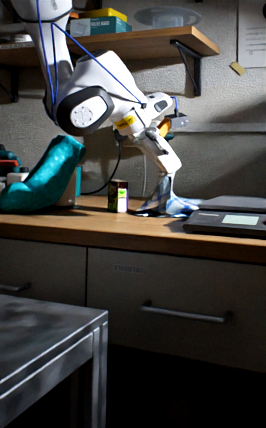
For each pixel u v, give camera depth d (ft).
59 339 1.857
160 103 3.006
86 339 2.027
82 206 3.658
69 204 3.528
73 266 2.632
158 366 4.488
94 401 2.077
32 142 5.201
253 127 4.219
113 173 4.510
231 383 4.215
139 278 2.474
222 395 4.240
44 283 2.699
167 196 3.128
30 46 4.257
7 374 1.562
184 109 4.538
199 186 4.435
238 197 3.108
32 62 4.951
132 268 2.492
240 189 4.285
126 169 4.739
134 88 2.922
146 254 2.467
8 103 5.360
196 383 4.337
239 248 2.265
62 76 3.016
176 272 2.398
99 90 2.740
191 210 3.103
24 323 2.024
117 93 2.820
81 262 2.613
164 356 4.471
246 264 2.265
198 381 4.331
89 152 4.915
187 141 4.507
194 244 2.353
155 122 4.478
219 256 2.300
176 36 3.759
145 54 4.469
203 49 4.219
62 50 2.952
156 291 2.433
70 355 1.908
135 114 2.906
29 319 2.073
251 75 4.307
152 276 2.447
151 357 4.521
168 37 3.795
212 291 2.321
